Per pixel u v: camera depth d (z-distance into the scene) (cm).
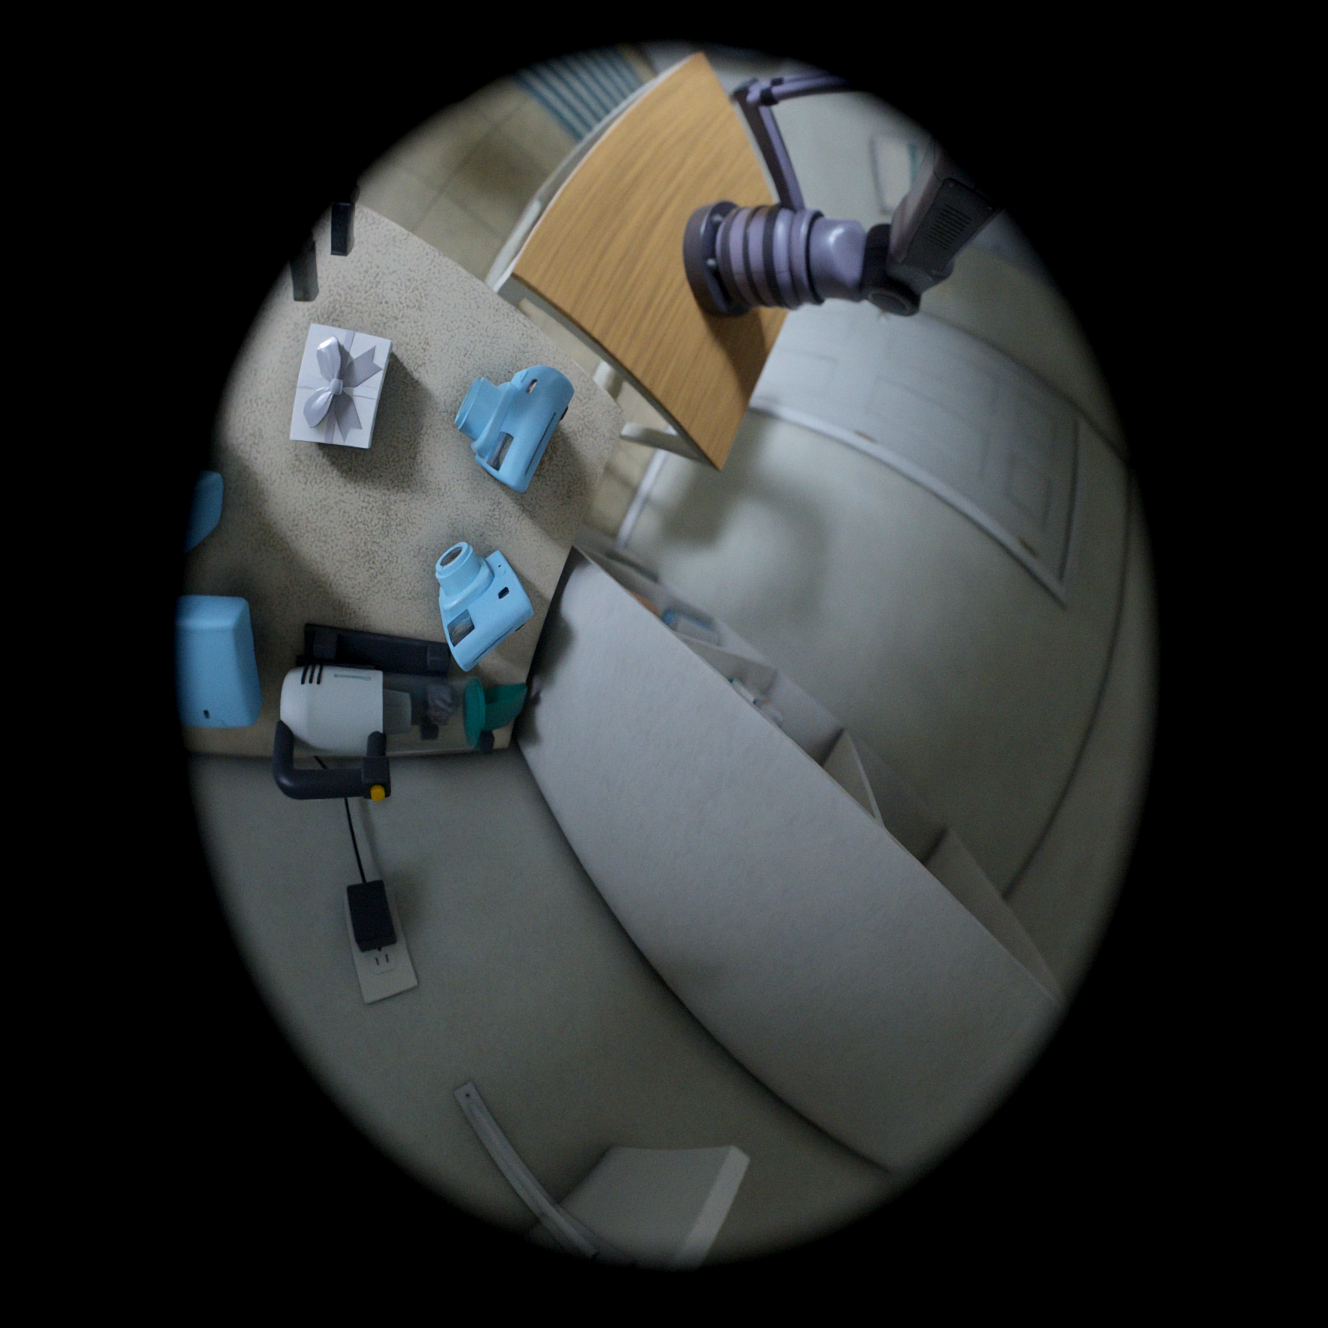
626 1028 25.2
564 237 19.9
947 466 70.6
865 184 32.5
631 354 36.8
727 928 28.7
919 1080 10.7
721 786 31.0
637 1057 22.4
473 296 16.6
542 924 31.8
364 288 7.8
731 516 123.4
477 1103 9.9
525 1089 13.8
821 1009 20.8
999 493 57.7
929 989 14.5
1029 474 47.6
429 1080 8.9
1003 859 49.5
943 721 71.9
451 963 20.1
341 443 12.6
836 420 97.0
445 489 25.8
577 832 43.7
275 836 10.8
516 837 40.4
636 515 153.5
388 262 8.1
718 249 27.9
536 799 49.2
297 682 14.0
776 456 112.5
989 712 61.2
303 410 8.0
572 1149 10.3
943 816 67.7
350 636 21.6
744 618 117.6
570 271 23.5
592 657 43.7
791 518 108.2
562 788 46.2
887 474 85.7
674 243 28.3
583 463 38.4
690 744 33.5
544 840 43.4
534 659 53.2
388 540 22.7
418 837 28.5
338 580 19.0
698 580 130.8
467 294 16.0
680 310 37.0
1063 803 34.9
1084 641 34.4
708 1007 28.4
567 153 34.5
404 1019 11.8
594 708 42.7
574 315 27.7
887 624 86.1
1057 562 42.5
